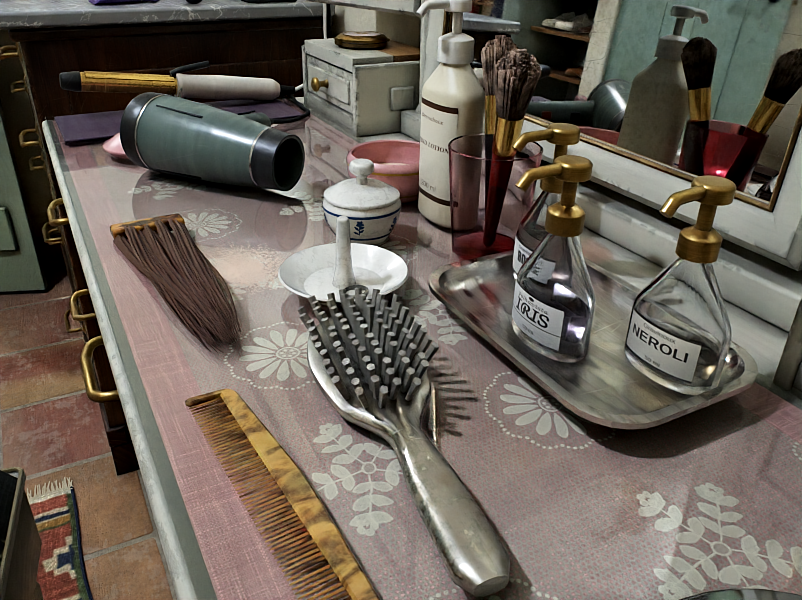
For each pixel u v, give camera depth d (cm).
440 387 41.6
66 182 72.4
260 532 31.5
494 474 35.1
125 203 67.4
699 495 34.0
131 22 105.2
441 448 36.7
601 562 30.4
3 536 72.4
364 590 27.7
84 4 107.9
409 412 36.3
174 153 68.3
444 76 56.9
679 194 34.6
